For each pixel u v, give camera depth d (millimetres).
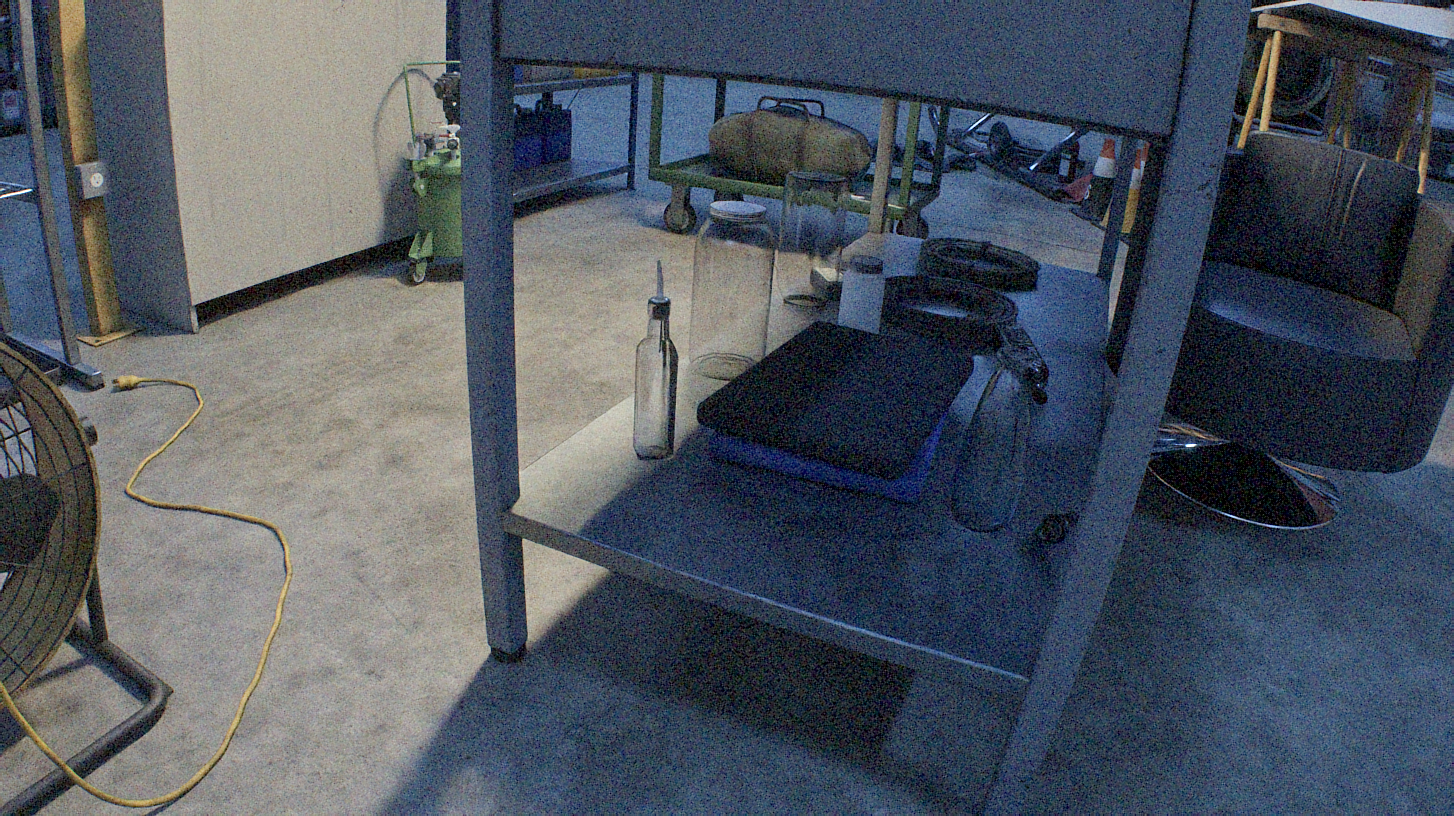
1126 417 653
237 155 2027
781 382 1208
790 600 874
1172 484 1626
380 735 953
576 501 1022
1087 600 720
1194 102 552
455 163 2380
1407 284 1420
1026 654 808
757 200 3892
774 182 3104
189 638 1057
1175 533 1477
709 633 1181
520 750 958
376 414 1716
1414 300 1365
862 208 2820
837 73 668
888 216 2792
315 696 996
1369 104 6269
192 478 1428
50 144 5191
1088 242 3696
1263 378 1296
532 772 929
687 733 1005
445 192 2408
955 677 808
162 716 923
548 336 2174
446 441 1635
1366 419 1239
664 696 1062
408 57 2488
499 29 783
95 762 828
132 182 1970
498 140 831
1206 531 1487
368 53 2338
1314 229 1520
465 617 1170
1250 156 1583
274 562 1236
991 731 1025
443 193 2409
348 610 1156
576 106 7210
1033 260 2116
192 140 1891
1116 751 990
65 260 2612
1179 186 577
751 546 960
